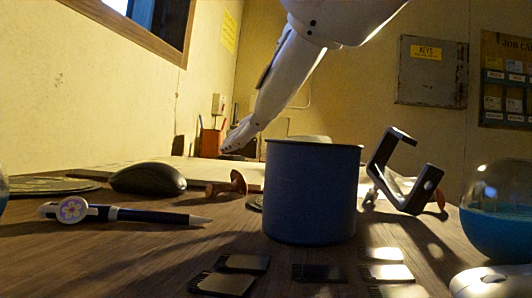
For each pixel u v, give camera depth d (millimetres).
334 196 238
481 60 1651
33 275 138
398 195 387
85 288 132
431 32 1633
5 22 372
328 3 220
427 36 1631
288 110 1555
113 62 593
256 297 148
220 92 1333
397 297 156
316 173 232
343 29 229
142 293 135
